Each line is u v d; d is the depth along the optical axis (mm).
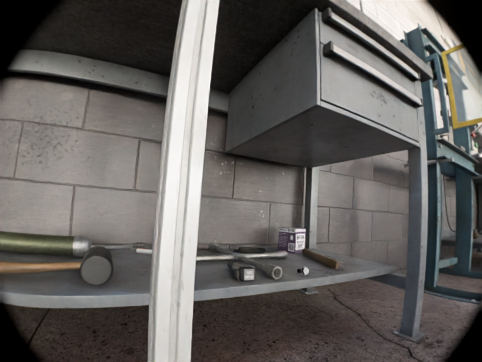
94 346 522
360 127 573
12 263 365
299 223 1178
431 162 1119
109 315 702
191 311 240
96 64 725
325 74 490
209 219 963
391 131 598
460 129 1443
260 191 1082
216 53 696
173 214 235
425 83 1178
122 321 676
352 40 547
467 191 1387
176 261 242
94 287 402
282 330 707
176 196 238
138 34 612
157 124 886
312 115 528
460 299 912
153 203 867
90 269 405
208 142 977
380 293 1083
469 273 1308
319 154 864
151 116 877
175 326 237
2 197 640
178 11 530
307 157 922
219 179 992
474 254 2287
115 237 801
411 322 641
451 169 1442
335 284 1233
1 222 634
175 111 241
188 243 242
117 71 757
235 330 692
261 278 558
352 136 644
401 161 1661
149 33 609
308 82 502
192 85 259
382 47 575
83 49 666
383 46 591
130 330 630
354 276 653
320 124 578
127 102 838
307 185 1145
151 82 809
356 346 610
